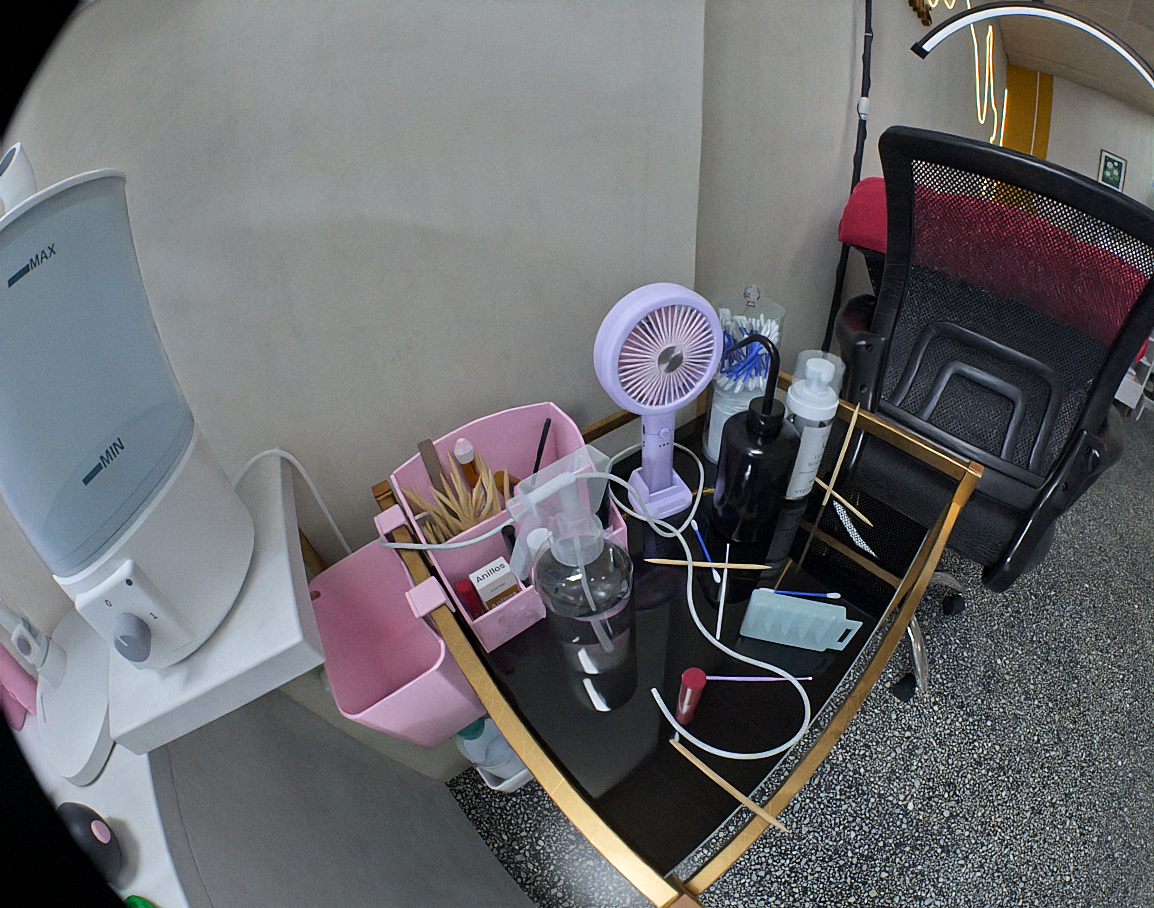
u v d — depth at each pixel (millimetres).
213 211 147
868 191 734
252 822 111
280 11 105
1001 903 263
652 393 348
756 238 753
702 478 454
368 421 297
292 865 111
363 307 259
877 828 520
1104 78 1585
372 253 246
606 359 311
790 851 513
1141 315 279
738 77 534
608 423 449
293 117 158
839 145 820
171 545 99
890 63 831
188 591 104
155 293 133
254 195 165
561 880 469
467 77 226
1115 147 2101
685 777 216
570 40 258
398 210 246
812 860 490
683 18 308
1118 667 626
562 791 143
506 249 323
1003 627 862
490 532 283
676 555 374
